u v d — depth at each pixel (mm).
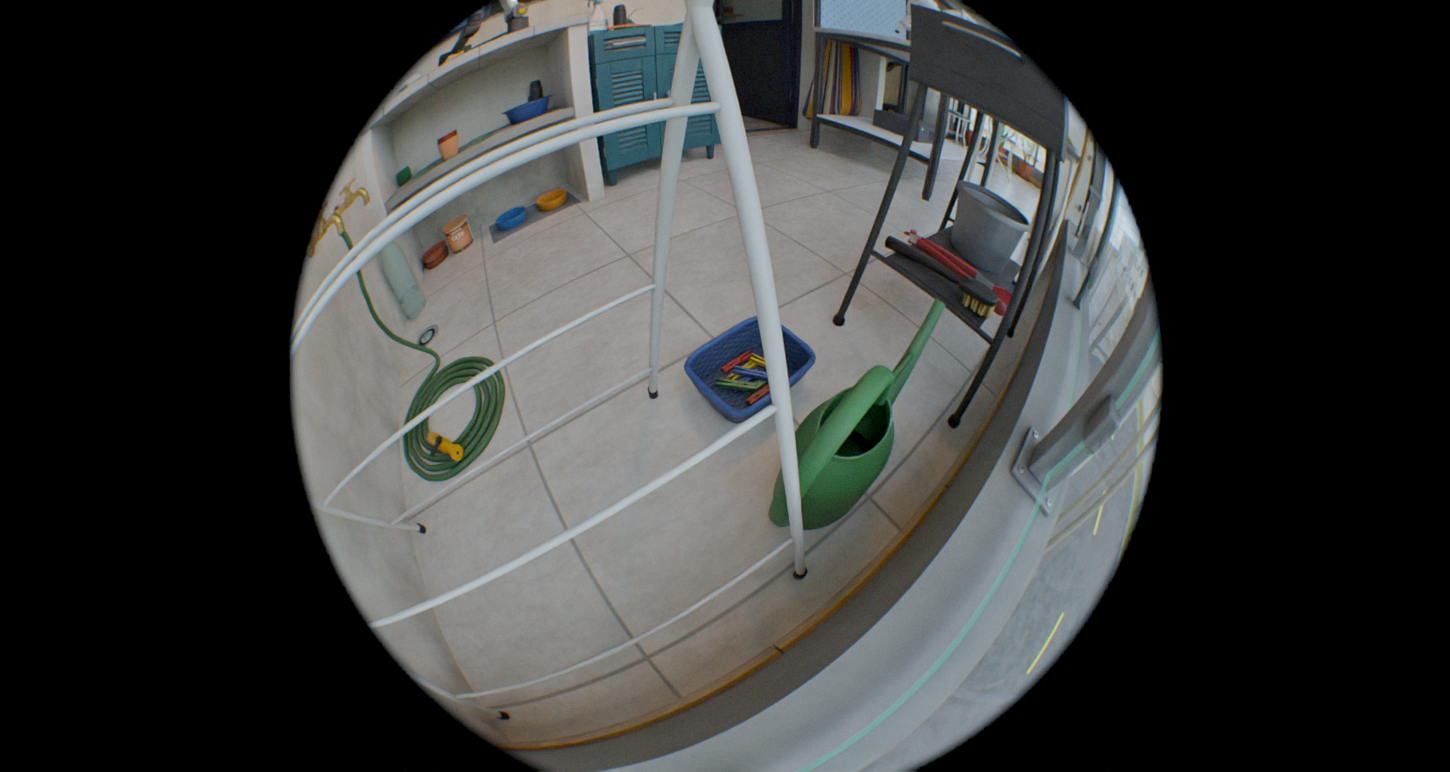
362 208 490
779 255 955
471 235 1119
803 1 1250
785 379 251
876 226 575
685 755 126
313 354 243
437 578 389
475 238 1170
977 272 555
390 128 543
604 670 349
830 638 248
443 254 1064
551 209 1231
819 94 1463
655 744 160
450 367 697
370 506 326
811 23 1381
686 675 356
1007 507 239
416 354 743
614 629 397
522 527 487
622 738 208
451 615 349
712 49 128
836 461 387
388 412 552
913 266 583
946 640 173
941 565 218
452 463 533
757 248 197
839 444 322
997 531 227
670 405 648
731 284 868
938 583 208
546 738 229
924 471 551
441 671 219
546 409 639
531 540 475
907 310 820
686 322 784
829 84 1711
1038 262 583
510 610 388
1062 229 1119
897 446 587
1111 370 142
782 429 275
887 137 1320
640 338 754
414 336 794
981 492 254
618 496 536
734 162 169
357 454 349
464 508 492
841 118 1552
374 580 220
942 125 1021
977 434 515
